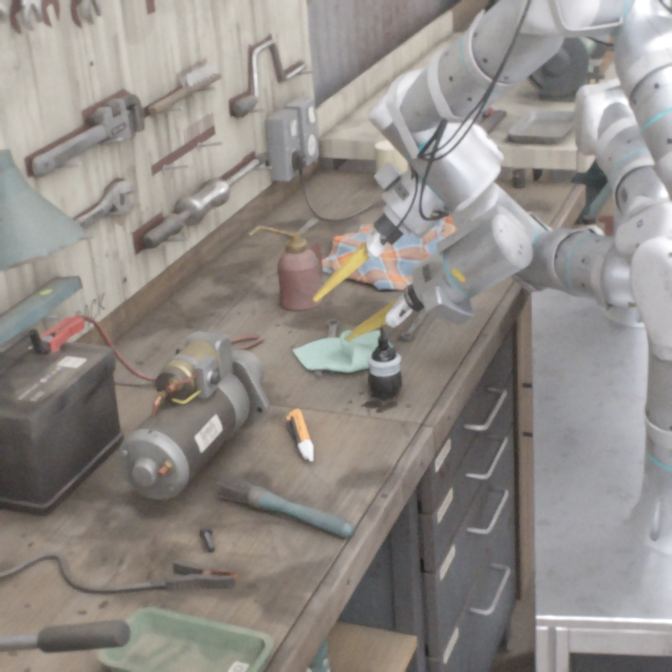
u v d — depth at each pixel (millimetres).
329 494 1915
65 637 1284
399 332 2404
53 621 1689
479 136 2027
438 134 1872
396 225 2085
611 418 2013
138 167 2449
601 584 1636
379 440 2048
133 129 2362
